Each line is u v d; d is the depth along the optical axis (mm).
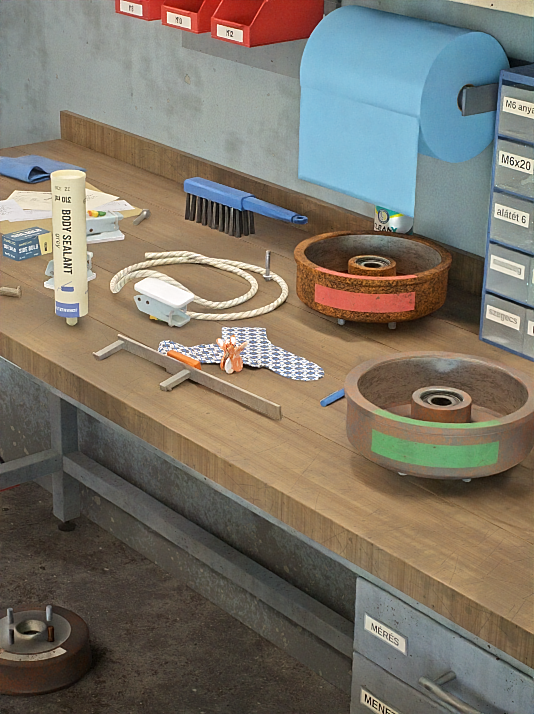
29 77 3415
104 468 3450
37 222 2783
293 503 1827
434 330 2337
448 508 1809
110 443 3501
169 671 3079
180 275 2540
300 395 2101
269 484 1857
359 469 1898
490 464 1806
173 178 3049
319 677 3075
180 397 2086
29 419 3771
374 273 2319
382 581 1799
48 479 3766
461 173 2472
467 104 2230
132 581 3397
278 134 2800
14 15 3405
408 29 2265
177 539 3214
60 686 3008
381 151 2283
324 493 1837
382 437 1813
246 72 2831
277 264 2602
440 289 2306
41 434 3742
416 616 1767
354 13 2358
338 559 1854
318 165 2399
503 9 1999
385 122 2263
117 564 3464
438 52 2193
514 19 2316
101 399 2112
